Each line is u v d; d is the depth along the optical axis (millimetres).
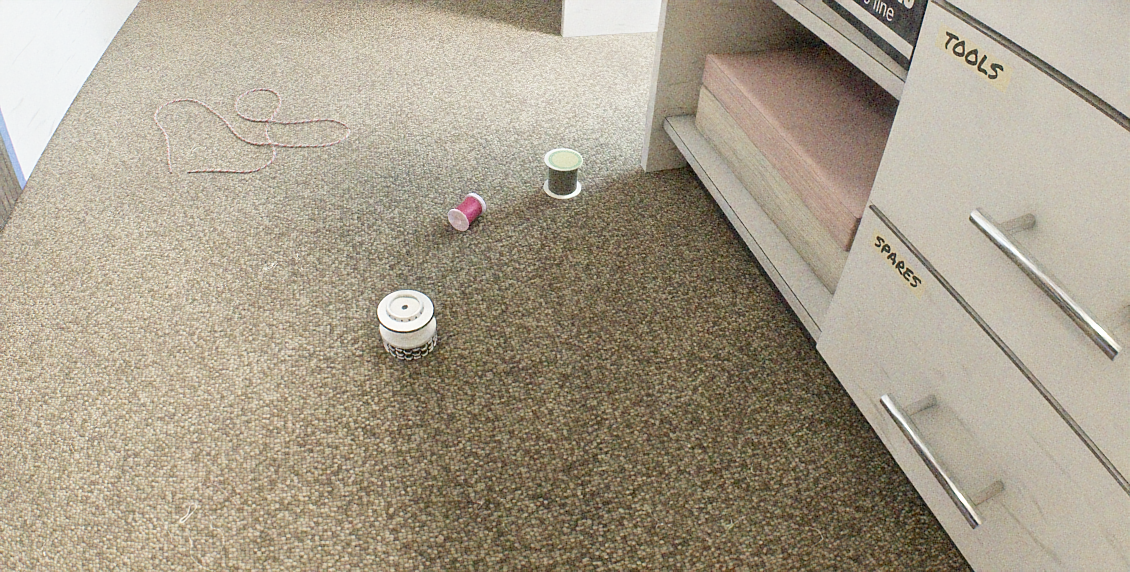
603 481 605
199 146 1004
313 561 478
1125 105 331
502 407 673
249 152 1010
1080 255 363
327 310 756
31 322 617
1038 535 367
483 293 819
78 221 795
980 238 447
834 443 657
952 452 464
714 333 796
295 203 920
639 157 1119
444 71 1313
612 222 968
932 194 495
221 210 880
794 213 790
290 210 905
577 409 681
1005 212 425
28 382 542
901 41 584
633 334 785
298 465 566
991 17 429
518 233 927
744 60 973
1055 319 380
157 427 557
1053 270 384
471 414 659
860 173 741
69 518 422
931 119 493
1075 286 366
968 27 450
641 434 660
